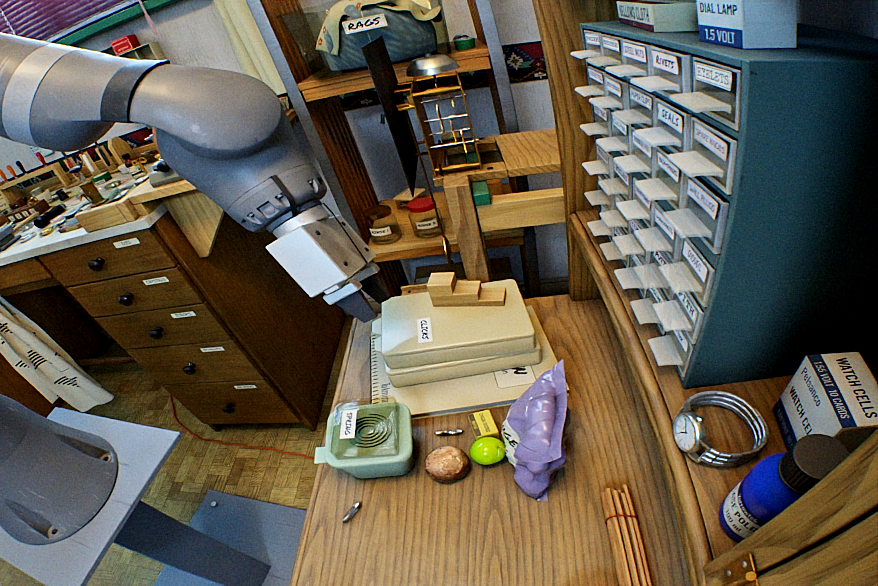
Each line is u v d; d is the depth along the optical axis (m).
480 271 0.717
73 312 2.007
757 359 0.290
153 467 0.631
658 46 0.237
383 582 0.417
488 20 0.690
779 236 0.213
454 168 0.650
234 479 1.341
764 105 0.162
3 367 1.604
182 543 0.805
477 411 0.574
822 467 0.159
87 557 0.515
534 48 1.048
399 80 0.802
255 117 0.385
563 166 0.530
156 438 0.680
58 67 0.358
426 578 0.411
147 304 1.033
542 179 1.351
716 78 0.181
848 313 0.246
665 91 0.256
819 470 0.158
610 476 0.452
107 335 2.174
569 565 0.385
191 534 0.831
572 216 0.568
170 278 0.961
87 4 0.975
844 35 0.198
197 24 1.066
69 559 0.515
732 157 0.237
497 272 1.360
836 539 0.100
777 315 0.256
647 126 0.311
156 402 1.722
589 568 0.376
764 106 0.162
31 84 0.353
